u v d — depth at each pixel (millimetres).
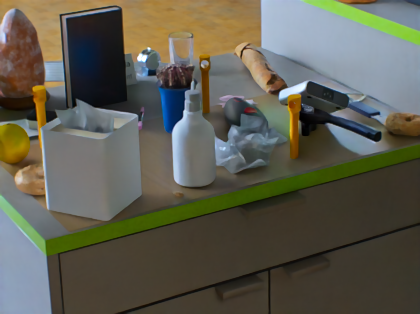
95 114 1956
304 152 2213
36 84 2459
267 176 2107
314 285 2223
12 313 2156
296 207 2134
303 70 2698
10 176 2137
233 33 5719
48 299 1930
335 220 2195
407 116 2323
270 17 2821
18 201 2030
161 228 1992
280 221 2125
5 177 2133
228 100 2400
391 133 2298
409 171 2253
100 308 1981
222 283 2106
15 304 2124
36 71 2448
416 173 2264
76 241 1911
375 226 2255
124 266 1978
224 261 2088
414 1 2488
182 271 2046
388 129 2294
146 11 6159
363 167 2187
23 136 2165
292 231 2148
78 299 1952
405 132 2269
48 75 5143
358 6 2508
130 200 2002
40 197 2042
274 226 2122
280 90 2528
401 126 2269
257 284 2105
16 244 2033
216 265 2082
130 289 2001
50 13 6166
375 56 2465
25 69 2430
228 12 6101
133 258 1982
